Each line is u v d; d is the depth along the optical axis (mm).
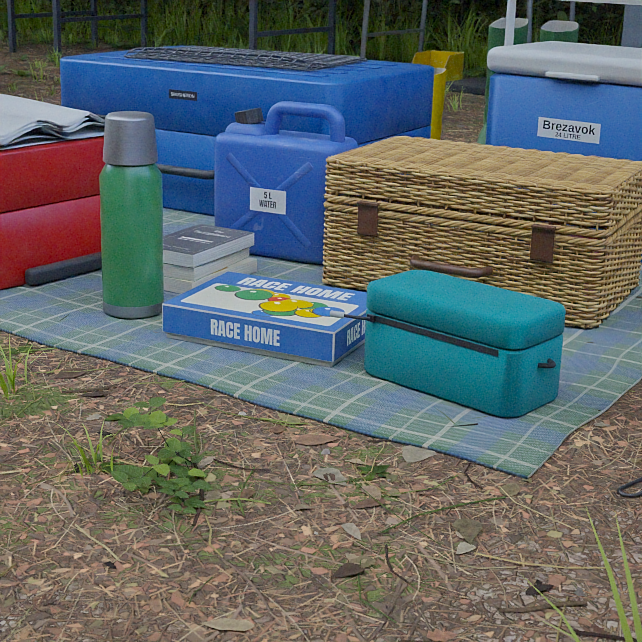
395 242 1807
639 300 1862
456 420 1367
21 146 1791
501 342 1346
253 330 1555
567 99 2079
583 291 1687
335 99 2156
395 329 1451
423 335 1422
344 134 1984
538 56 2094
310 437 1312
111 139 1629
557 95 2088
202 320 1585
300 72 2264
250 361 1541
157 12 6432
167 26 6266
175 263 1819
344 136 1985
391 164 1799
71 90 2451
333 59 2481
